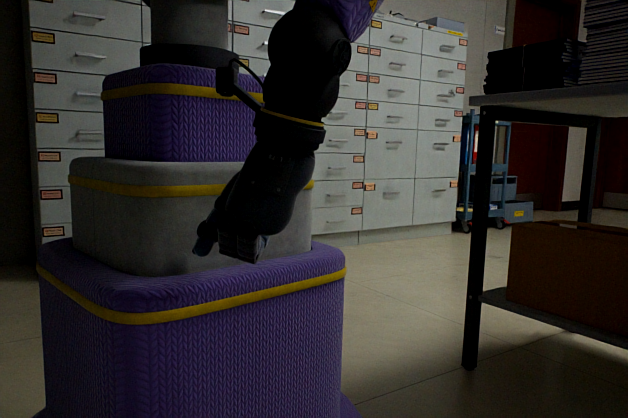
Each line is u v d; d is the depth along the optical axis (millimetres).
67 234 2034
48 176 1968
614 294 1012
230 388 539
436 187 3243
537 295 1158
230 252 453
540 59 1085
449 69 3165
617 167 5071
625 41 952
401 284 2115
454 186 3338
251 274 544
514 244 1202
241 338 541
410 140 3054
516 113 1264
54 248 636
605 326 1031
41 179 1955
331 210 2783
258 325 556
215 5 606
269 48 408
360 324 1623
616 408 1121
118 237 533
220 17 615
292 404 610
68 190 2015
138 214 507
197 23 594
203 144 566
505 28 4041
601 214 4708
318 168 2694
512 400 1148
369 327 1598
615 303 1012
